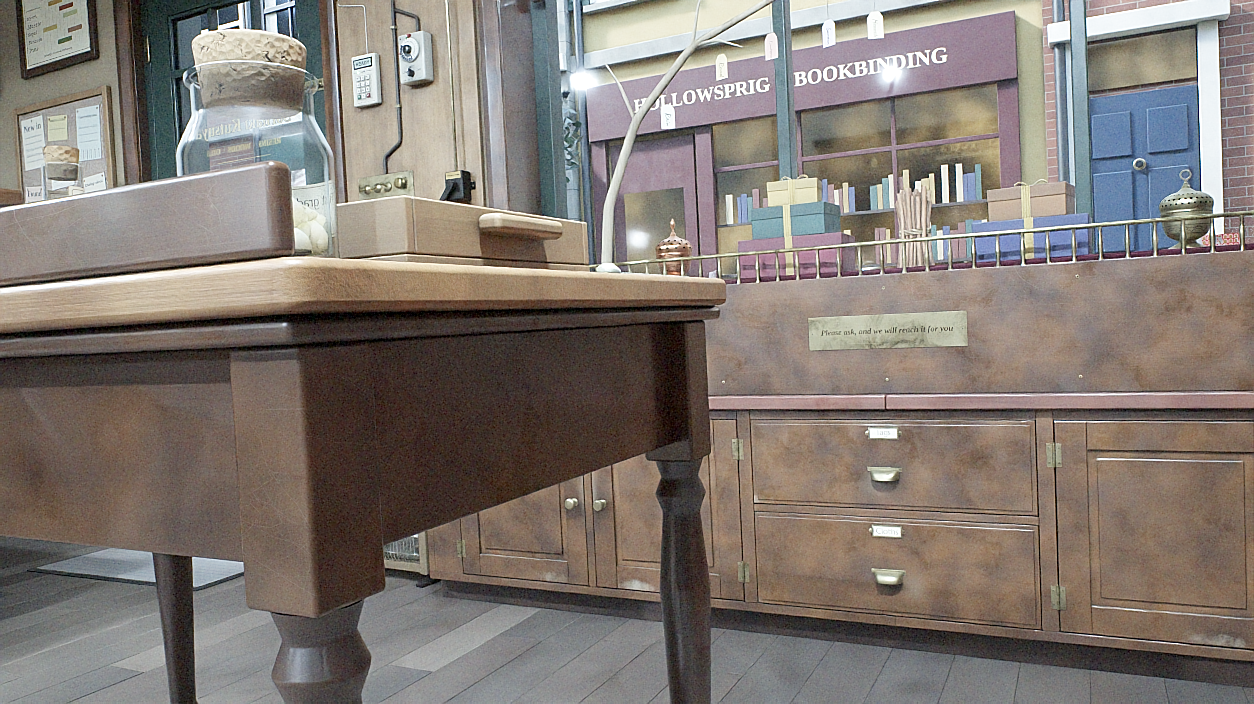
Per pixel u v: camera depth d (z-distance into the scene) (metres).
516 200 2.812
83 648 2.204
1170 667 1.714
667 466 0.759
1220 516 1.627
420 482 0.466
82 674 2.028
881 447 1.886
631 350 0.688
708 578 0.771
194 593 2.642
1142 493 1.681
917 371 1.855
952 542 1.833
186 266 0.377
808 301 1.948
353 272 0.372
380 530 0.415
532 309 0.523
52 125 3.748
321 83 3.133
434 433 0.477
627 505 2.165
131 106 3.522
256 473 0.390
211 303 0.364
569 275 0.530
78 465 0.474
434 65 2.858
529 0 2.912
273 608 0.390
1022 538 1.774
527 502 2.292
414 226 0.453
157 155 3.549
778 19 2.566
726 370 2.040
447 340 0.489
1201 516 1.641
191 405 0.432
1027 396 1.741
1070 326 1.724
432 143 2.878
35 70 3.769
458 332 0.457
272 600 0.390
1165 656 1.716
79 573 2.922
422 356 0.471
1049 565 1.757
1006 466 1.780
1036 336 1.752
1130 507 1.691
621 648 2.028
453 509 0.490
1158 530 1.672
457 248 0.483
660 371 0.734
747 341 2.014
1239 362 1.607
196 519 0.435
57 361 0.477
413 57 2.823
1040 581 1.781
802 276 1.963
